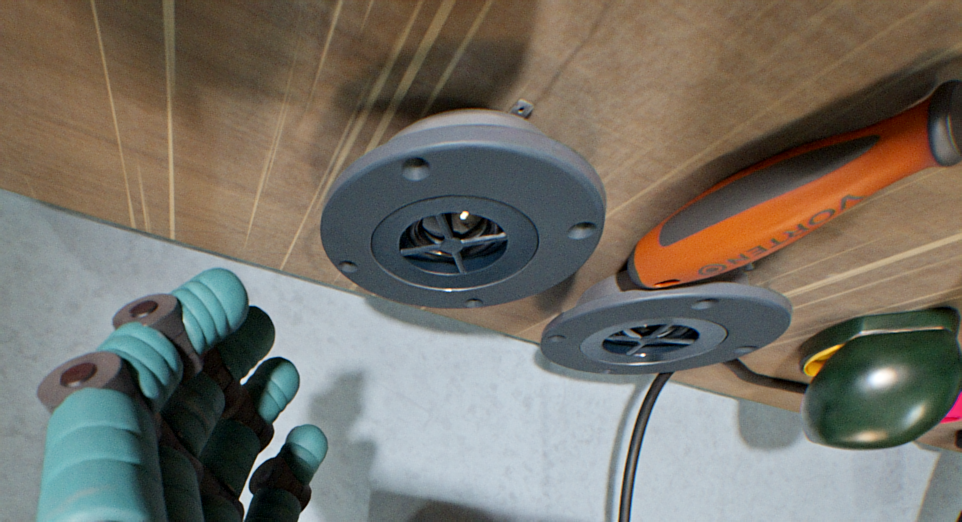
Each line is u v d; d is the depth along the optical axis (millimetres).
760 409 386
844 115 132
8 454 226
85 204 210
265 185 182
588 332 218
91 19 128
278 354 263
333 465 276
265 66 134
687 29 114
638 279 178
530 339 295
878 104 128
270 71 135
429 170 131
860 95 126
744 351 221
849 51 116
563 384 324
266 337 118
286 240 218
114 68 141
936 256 184
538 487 322
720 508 378
